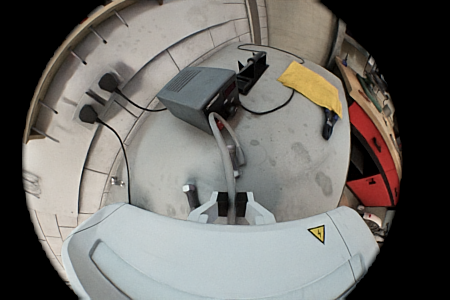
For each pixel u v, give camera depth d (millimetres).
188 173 219
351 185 453
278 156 178
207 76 158
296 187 154
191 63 339
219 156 211
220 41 333
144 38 132
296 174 160
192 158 226
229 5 147
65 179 114
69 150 118
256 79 235
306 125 173
